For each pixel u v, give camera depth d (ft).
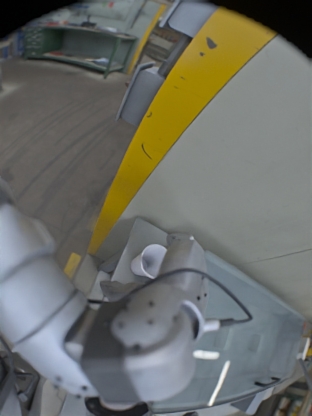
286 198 0.690
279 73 0.221
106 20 3.212
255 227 1.029
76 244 3.834
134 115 0.734
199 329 0.355
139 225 1.429
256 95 0.351
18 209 3.381
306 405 2.554
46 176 3.861
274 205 0.780
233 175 0.755
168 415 1.049
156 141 0.752
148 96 0.607
